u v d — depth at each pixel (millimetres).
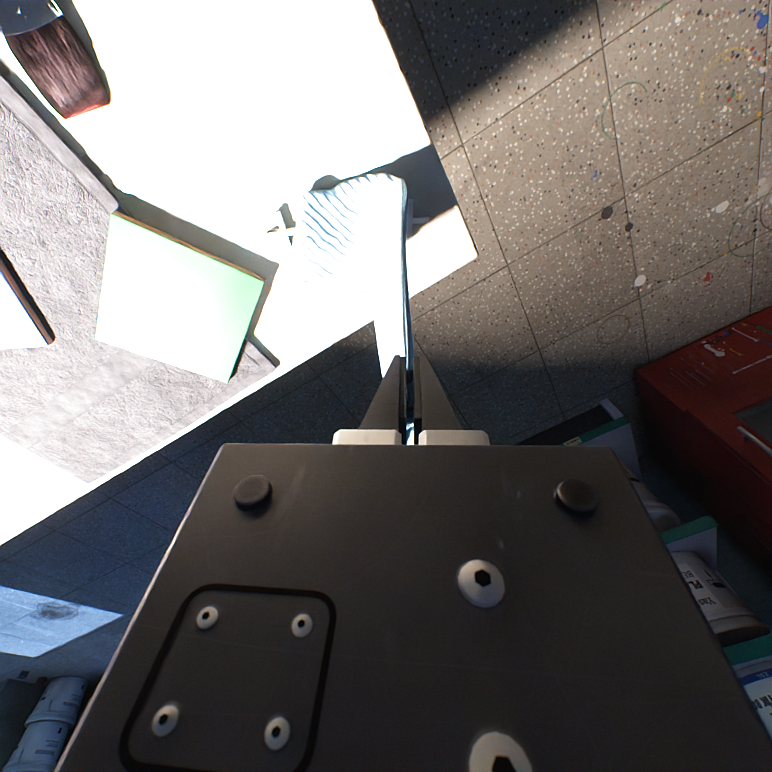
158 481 1441
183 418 351
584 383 1372
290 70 217
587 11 768
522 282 1109
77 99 213
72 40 196
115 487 1435
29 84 209
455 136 873
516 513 57
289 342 321
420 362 119
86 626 2039
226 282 273
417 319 1145
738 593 1220
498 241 1031
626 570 50
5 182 230
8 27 190
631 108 877
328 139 238
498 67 807
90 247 256
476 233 1011
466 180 932
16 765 2043
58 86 208
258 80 218
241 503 59
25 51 197
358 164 248
